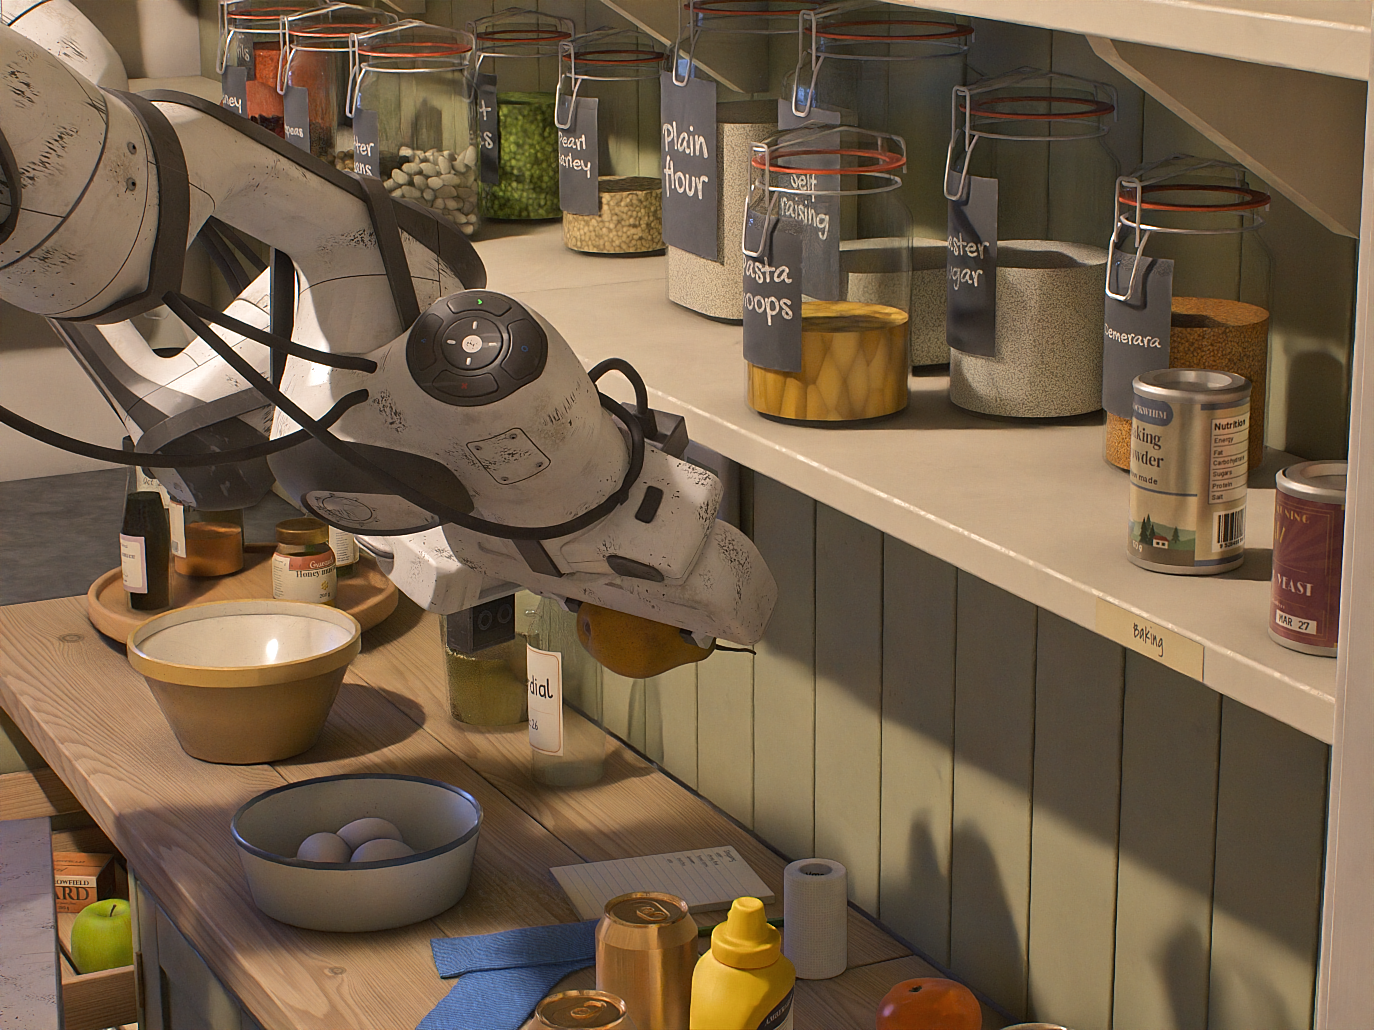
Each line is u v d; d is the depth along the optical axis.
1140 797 1.815
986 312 1.685
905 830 2.094
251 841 2.222
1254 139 1.482
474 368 1.478
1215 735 1.735
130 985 2.493
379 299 1.556
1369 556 0.653
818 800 2.212
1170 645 1.326
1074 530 1.479
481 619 1.859
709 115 1.945
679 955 1.863
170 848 2.303
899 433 1.681
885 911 2.137
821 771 2.202
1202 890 1.766
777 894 2.205
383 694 2.667
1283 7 1.227
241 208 1.519
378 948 2.113
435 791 2.271
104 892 2.893
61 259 1.364
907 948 2.108
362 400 1.507
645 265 2.201
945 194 1.693
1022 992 1.974
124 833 2.364
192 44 3.403
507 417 1.481
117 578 2.895
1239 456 1.392
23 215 1.340
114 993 2.488
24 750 2.964
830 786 2.191
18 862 2.224
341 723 2.587
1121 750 1.832
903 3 1.470
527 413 1.485
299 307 1.587
